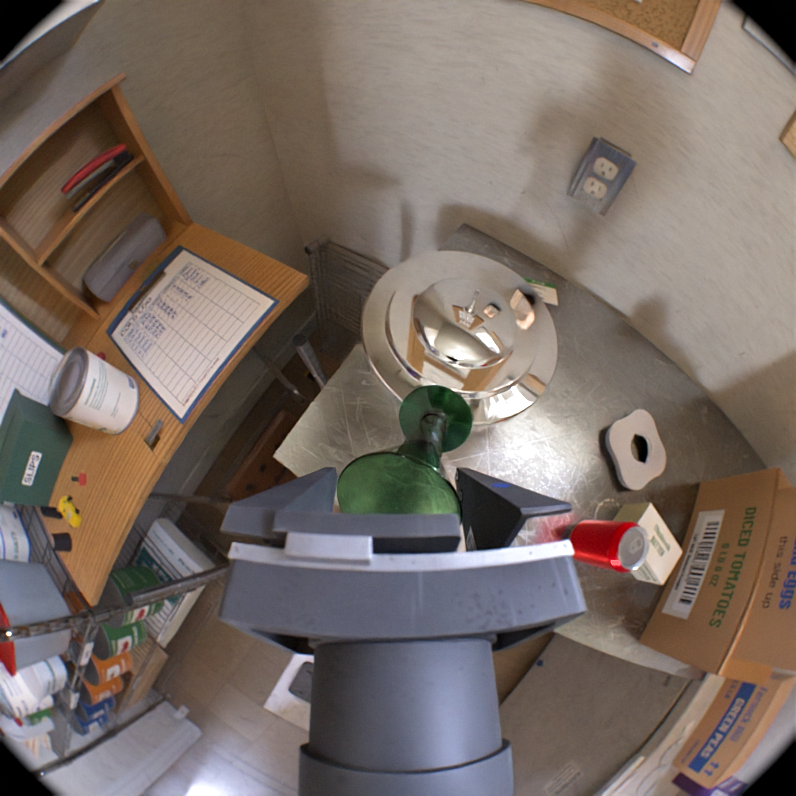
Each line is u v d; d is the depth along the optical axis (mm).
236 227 734
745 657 118
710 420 452
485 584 69
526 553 76
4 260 194
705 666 167
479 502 132
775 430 357
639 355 491
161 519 924
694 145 182
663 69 120
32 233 231
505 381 406
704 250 294
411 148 489
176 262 454
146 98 263
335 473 180
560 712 619
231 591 64
